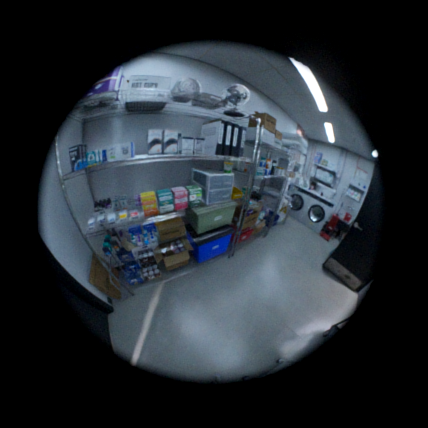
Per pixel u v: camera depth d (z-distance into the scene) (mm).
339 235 2286
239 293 1232
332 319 588
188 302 1087
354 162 1491
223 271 1524
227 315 978
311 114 1113
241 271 1534
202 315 965
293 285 1267
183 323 854
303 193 2621
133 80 329
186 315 943
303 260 1674
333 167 2039
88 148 533
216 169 1115
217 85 795
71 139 378
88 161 381
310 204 2500
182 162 1119
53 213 355
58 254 332
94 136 519
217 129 729
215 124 736
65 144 353
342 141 1345
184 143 707
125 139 707
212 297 1175
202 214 1031
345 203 2034
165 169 1059
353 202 1790
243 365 432
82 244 726
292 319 825
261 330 784
